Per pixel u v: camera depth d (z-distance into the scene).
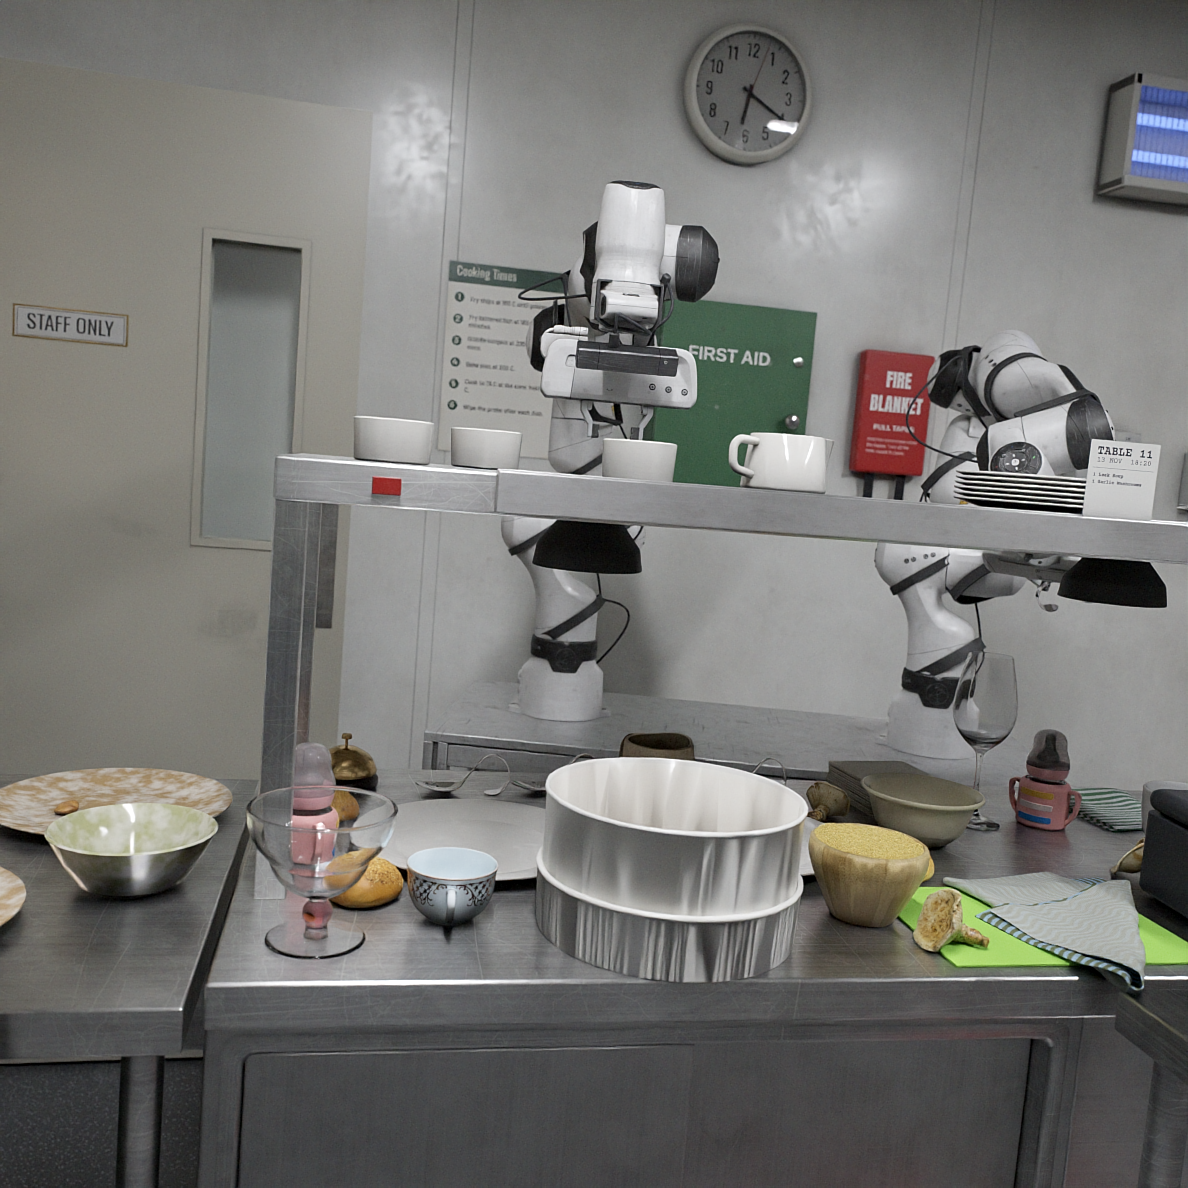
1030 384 1.815
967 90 2.763
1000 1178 1.142
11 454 2.264
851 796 1.592
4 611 2.296
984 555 1.806
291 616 1.073
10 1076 2.378
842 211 2.741
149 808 1.231
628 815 1.221
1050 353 2.884
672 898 0.987
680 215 2.671
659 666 2.793
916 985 1.044
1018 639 2.963
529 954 1.026
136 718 2.372
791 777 1.850
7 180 2.205
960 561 1.960
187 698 2.388
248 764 2.429
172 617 2.362
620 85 2.610
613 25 2.592
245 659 2.402
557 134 2.597
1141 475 1.194
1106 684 3.026
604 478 1.093
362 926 1.058
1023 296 2.853
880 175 2.748
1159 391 2.953
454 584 2.676
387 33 2.505
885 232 2.767
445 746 1.883
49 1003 0.914
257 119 2.281
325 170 2.318
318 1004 0.943
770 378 2.631
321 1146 0.983
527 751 1.878
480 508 1.079
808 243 2.735
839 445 2.810
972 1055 1.119
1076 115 2.821
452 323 2.601
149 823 1.225
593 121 2.609
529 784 1.540
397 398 2.601
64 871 1.184
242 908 1.077
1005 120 2.789
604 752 1.862
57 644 2.324
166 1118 2.274
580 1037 1.010
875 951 1.096
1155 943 1.169
